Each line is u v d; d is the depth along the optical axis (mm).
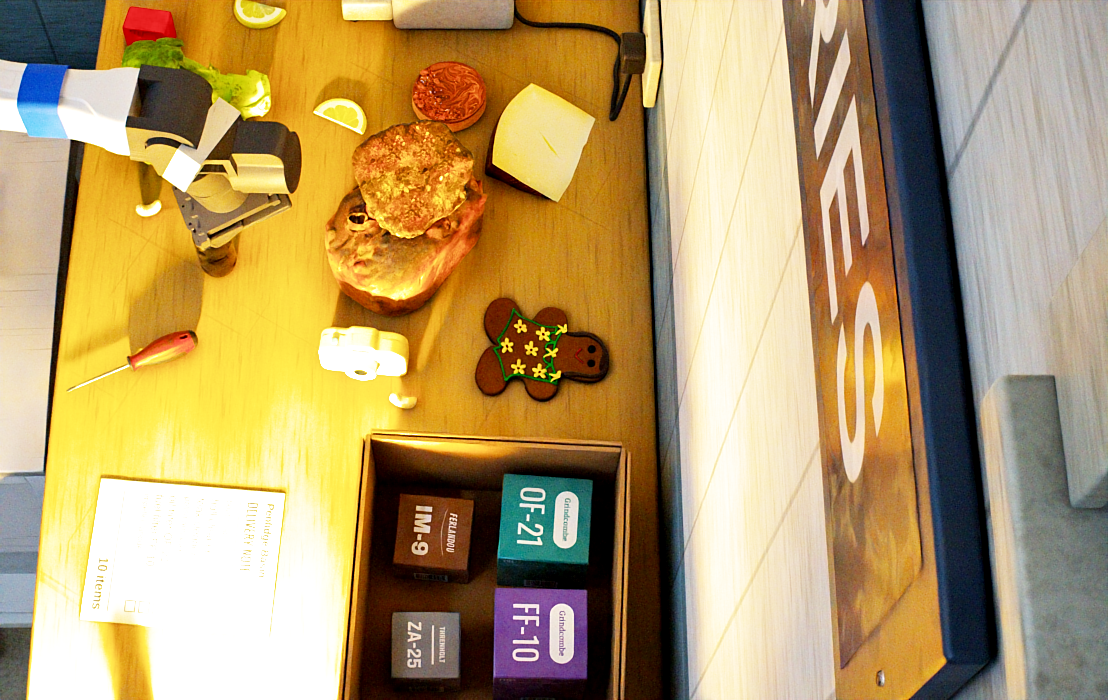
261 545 1677
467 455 1619
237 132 1517
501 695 1592
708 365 1364
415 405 1746
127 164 1846
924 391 613
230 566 1667
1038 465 482
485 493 1706
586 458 1613
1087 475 461
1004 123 575
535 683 1546
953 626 577
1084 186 495
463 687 1626
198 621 1643
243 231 1818
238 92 1810
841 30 749
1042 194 535
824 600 886
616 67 1914
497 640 1540
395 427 1736
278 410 1738
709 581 1345
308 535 1686
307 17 1933
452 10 1890
